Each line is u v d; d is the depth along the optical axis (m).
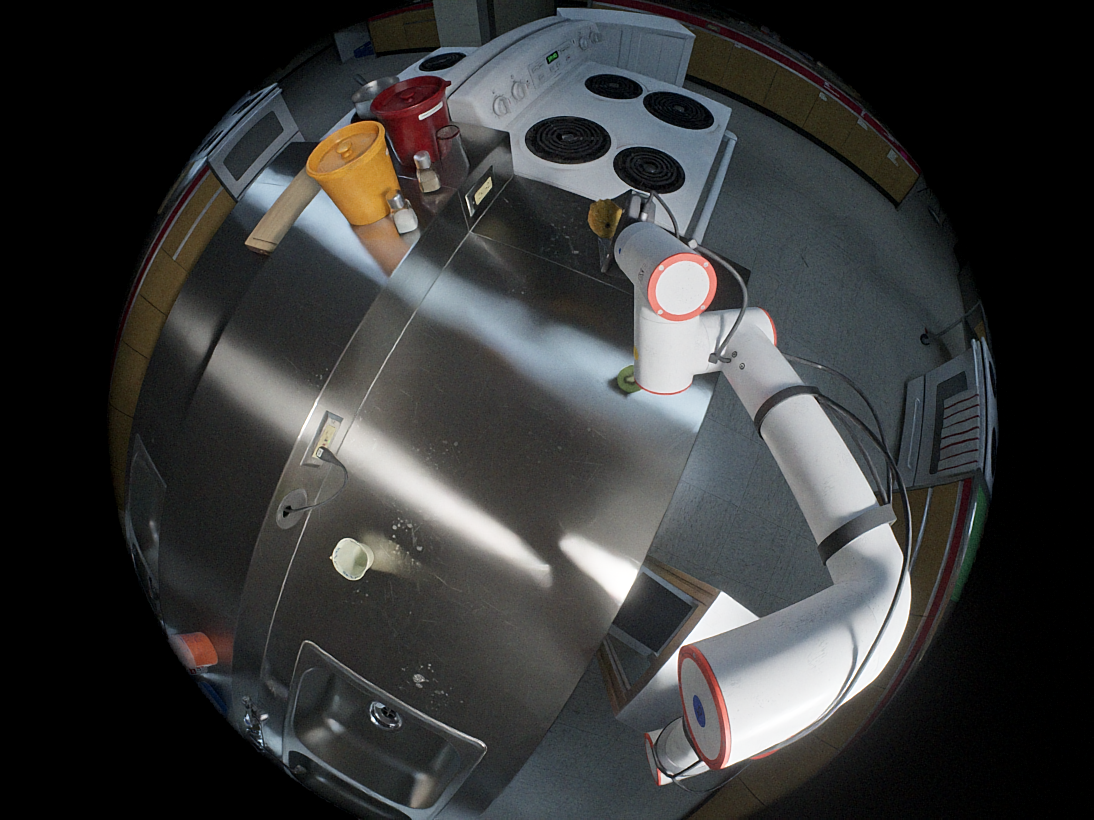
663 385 0.483
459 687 0.646
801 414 0.356
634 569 0.701
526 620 0.680
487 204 0.865
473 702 0.639
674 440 0.753
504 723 0.629
